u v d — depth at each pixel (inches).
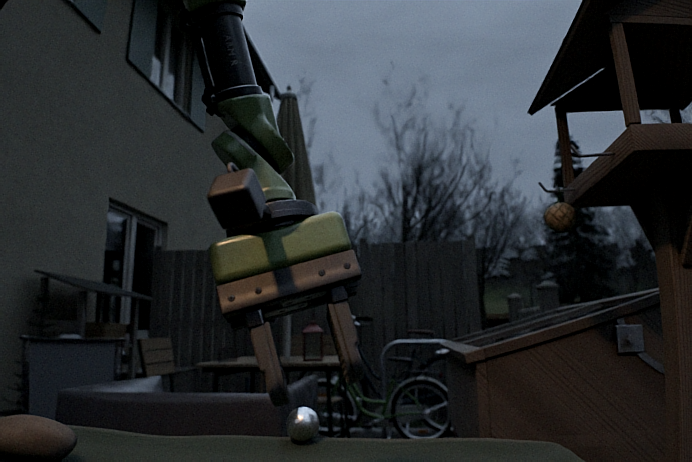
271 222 14.01
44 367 79.96
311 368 106.84
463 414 58.86
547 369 44.81
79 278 162.97
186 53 268.30
